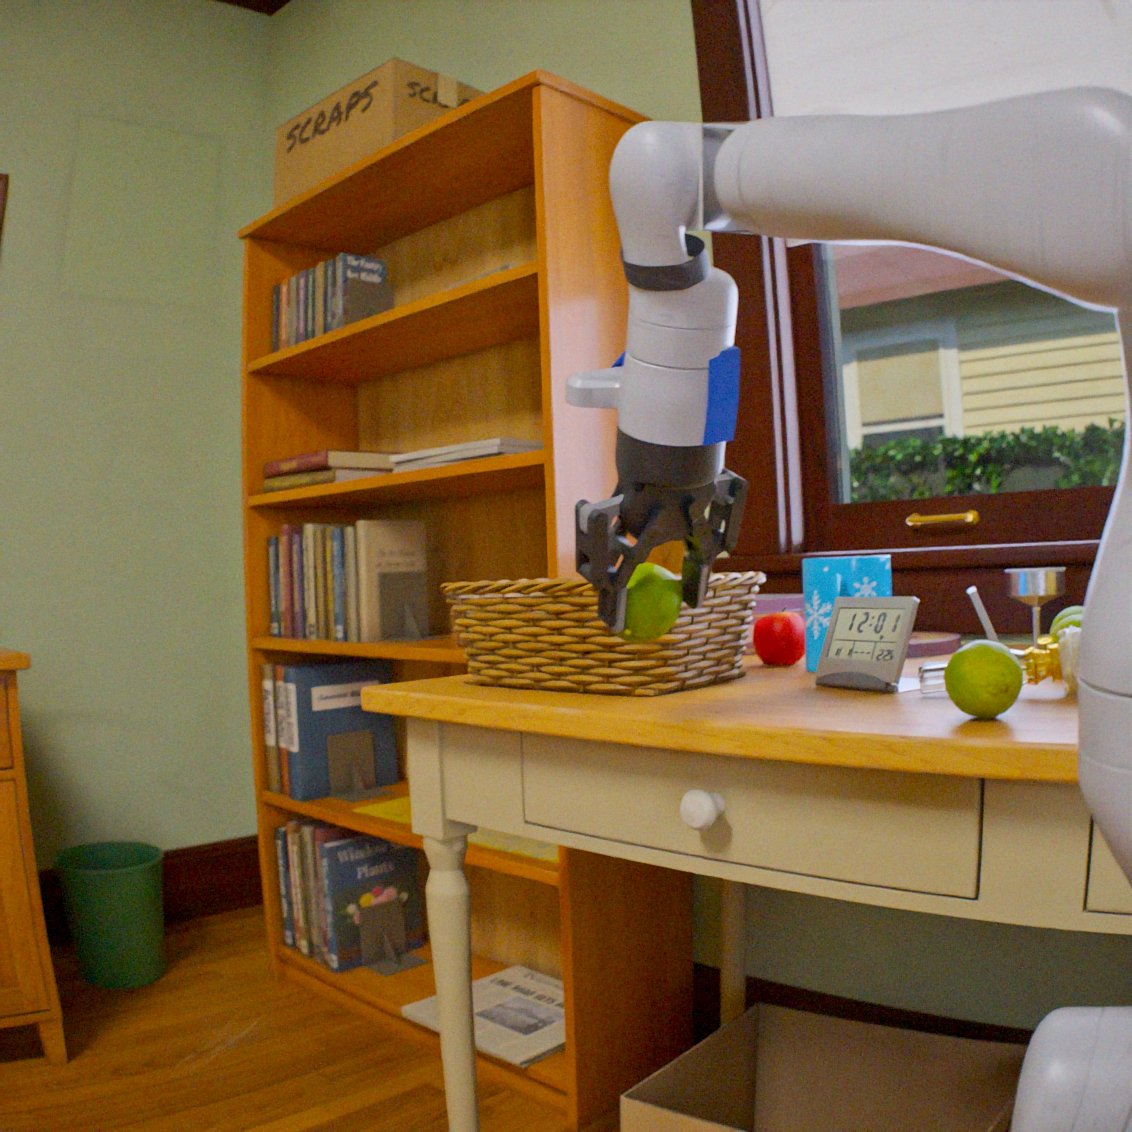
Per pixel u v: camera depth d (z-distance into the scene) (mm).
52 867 2145
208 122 2513
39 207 2171
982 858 646
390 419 2146
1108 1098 360
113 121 2306
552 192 1426
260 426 2048
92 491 2284
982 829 656
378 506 2178
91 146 2265
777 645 1122
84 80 2235
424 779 1061
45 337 2196
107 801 2267
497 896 1927
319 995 1921
